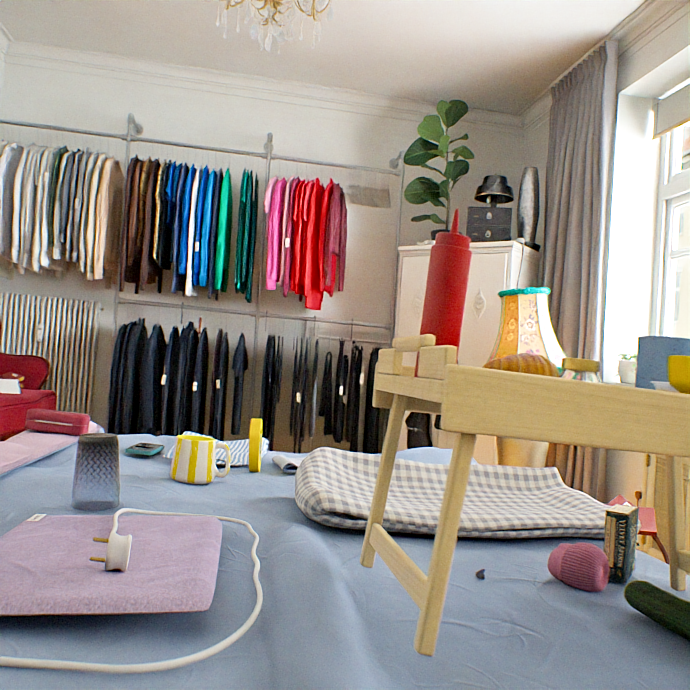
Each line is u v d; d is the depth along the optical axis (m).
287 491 1.455
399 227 5.104
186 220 4.631
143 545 0.846
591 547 0.930
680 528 0.982
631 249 4.184
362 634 0.737
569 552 0.935
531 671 0.673
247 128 5.299
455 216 0.877
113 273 5.020
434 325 0.857
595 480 3.943
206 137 5.252
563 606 0.845
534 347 3.824
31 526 0.925
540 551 1.162
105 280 5.010
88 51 5.041
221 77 5.243
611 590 0.942
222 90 5.274
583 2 3.796
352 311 5.400
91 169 4.584
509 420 0.639
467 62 4.666
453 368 0.631
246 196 4.814
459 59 4.632
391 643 0.720
